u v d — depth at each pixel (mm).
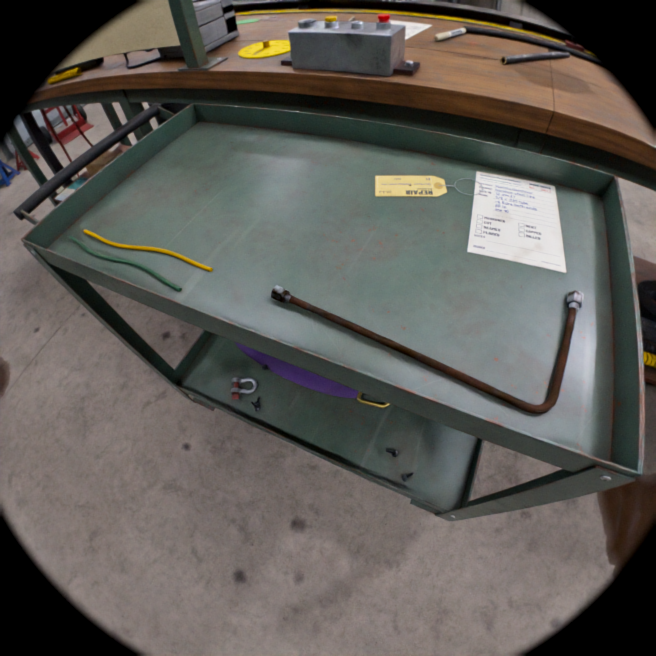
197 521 993
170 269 483
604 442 307
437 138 578
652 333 983
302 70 649
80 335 1432
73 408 1232
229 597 872
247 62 715
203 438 1143
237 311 431
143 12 625
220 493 1039
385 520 968
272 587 884
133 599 865
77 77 905
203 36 767
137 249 515
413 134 591
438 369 360
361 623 821
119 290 453
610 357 358
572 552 861
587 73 635
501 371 360
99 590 873
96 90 880
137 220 559
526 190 533
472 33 786
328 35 577
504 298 414
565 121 506
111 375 1306
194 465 1092
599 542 862
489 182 549
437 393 352
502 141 618
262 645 798
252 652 788
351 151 629
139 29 671
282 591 877
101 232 551
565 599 788
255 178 599
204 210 557
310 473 1059
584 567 830
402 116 667
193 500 1029
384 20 541
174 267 485
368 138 636
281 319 419
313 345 395
